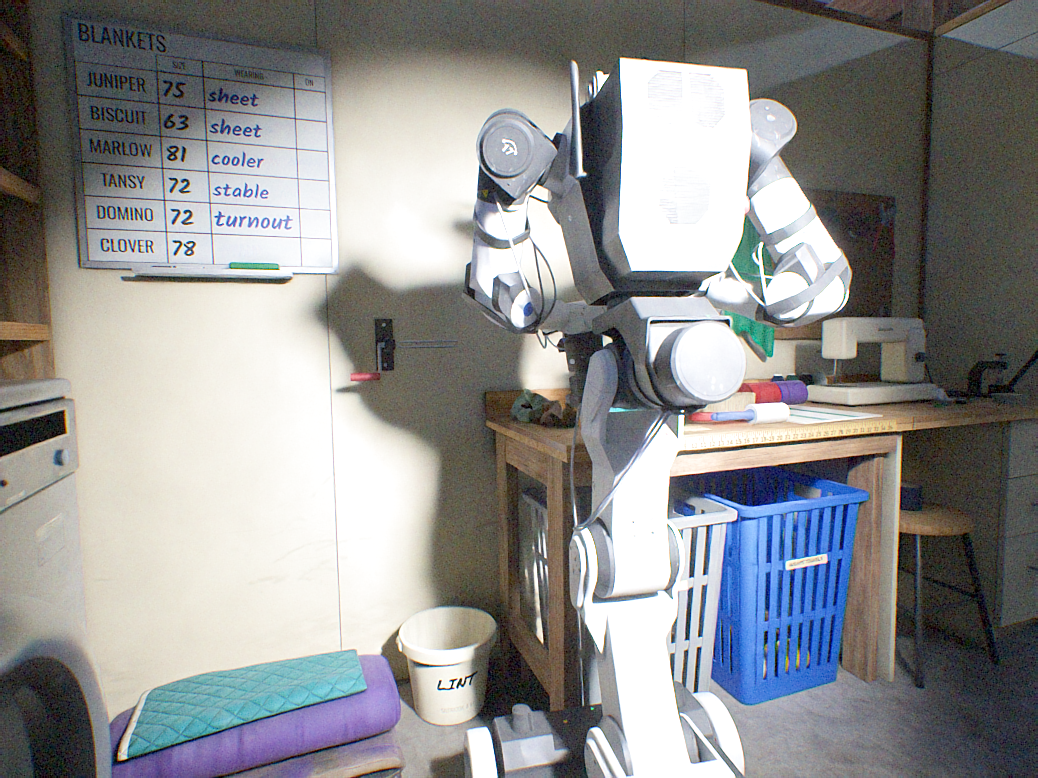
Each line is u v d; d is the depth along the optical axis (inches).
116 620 58.24
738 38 79.54
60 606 27.17
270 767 49.33
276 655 63.79
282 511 63.03
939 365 92.49
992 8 83.42
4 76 51.51
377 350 60.95
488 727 59.99
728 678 64.69
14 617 19.35
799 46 83.24
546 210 71.42
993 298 84.83
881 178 90.44
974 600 69.73
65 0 53.58
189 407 59.27
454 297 68.12
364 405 65.33
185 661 60.67
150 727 45.73
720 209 32.97
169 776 45.00
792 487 74.11
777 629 71.35
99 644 57.87
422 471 68.14
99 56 54.33
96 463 56.78
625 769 37.16
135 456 57.89
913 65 91.24
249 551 62.14
